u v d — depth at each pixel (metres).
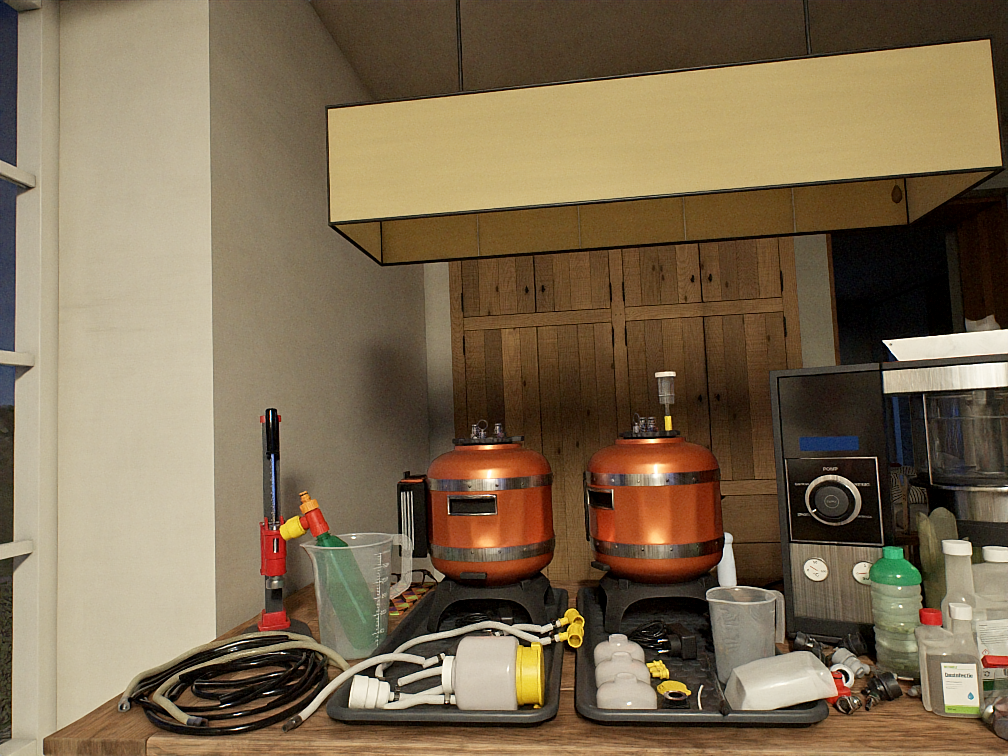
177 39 1.572
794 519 1.253
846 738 0.867
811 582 1.232
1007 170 3.285
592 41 2.483
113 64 1.590
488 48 2.500
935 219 3.712
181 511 1.496
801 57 1.203
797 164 1.195
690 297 3.444
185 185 1.546
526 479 1.380
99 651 1.501
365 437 2.533
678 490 1.316
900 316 7.535
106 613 1.504
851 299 8.356
